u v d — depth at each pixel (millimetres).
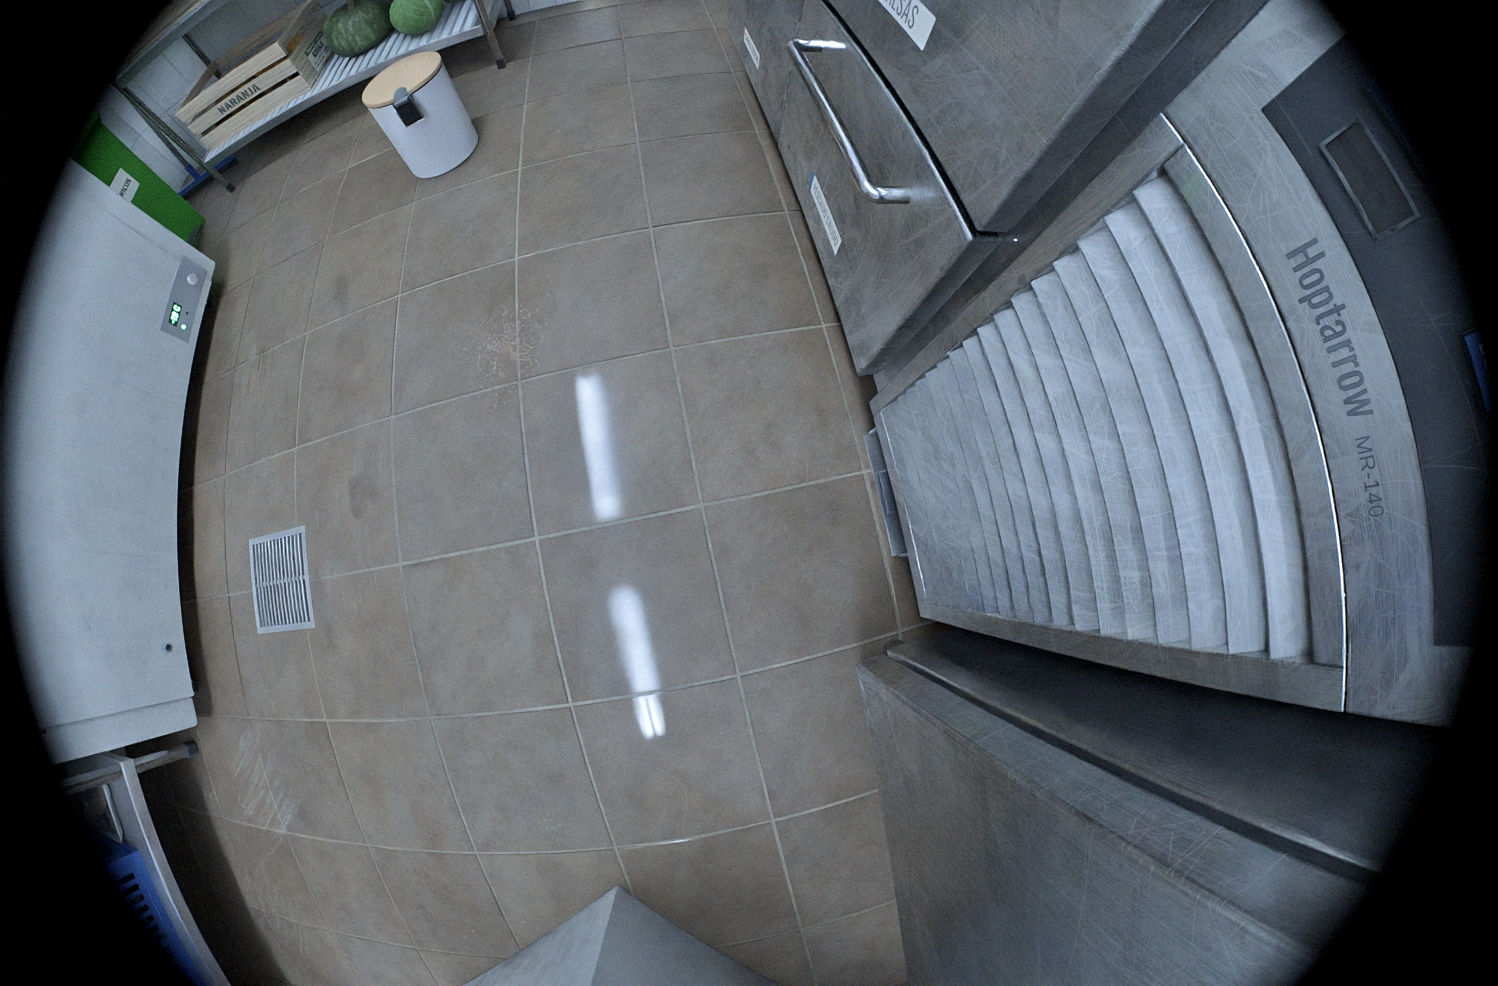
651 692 690
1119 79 140
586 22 977
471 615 681
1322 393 100
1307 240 88
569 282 799
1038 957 175
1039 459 334
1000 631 409
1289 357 114
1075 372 269
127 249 379
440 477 716
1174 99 121
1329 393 96
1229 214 122
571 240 816
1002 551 407
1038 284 281
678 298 809
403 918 534
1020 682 359
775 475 767
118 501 407
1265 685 133
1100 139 190
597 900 595
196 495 638
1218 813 115
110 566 367
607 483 741
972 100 242
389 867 559
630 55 947
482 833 606
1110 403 241
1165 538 215
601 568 716
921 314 442
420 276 778
